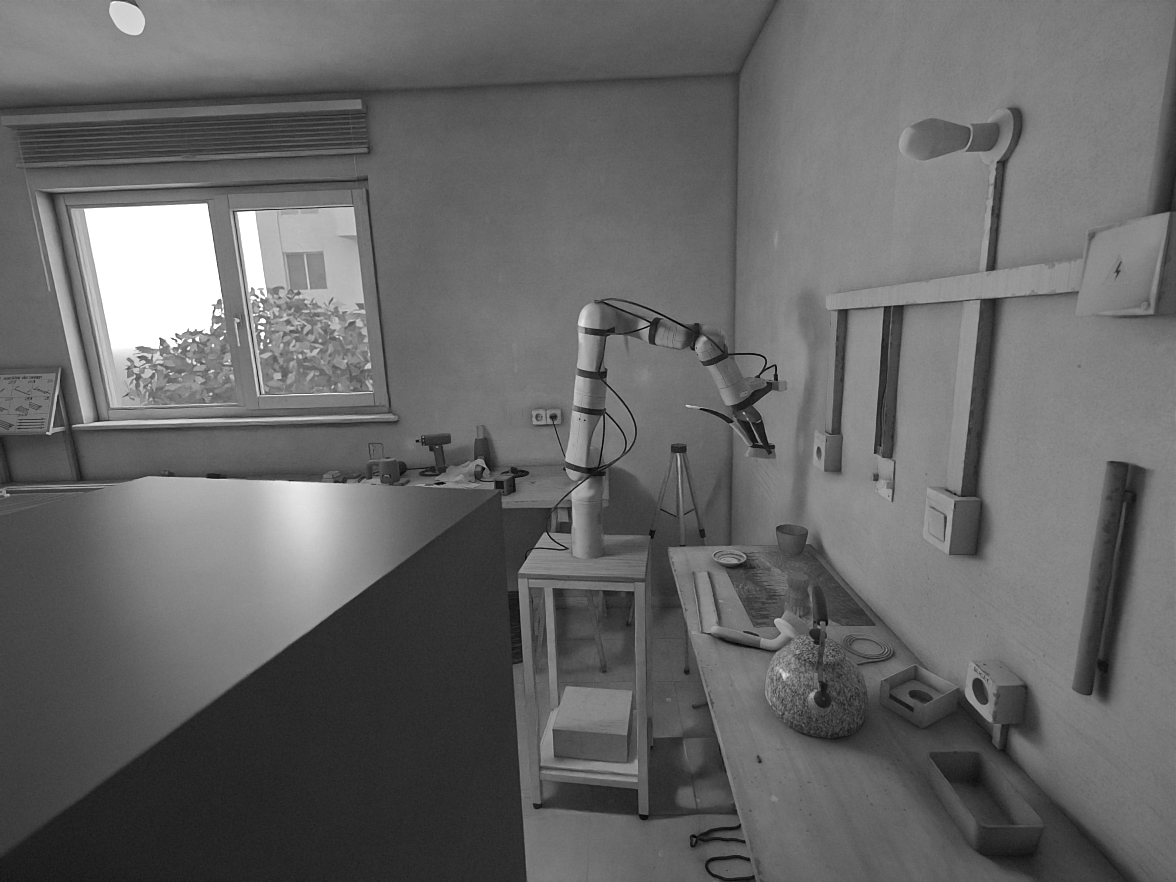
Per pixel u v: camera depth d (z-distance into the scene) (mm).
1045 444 794
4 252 2736
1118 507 664
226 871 346
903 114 1144
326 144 2598
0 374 2825
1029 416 822
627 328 1556
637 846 1635
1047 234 780
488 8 1923
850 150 1392
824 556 1633
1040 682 815
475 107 2549
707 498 2882
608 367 2765
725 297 2683
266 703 375
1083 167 719
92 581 509
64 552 582
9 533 647
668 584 2982
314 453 2894
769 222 2089
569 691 1943
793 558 1637
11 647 402
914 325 1123
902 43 1140
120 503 753
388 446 2875
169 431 2892
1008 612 877
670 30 2106
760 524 2328
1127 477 669
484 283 2702
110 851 280
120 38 2035
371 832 489
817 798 814
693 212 2612
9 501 2590
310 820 416
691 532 2921
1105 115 686
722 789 1825
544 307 2716
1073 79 731
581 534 1687
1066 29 739
